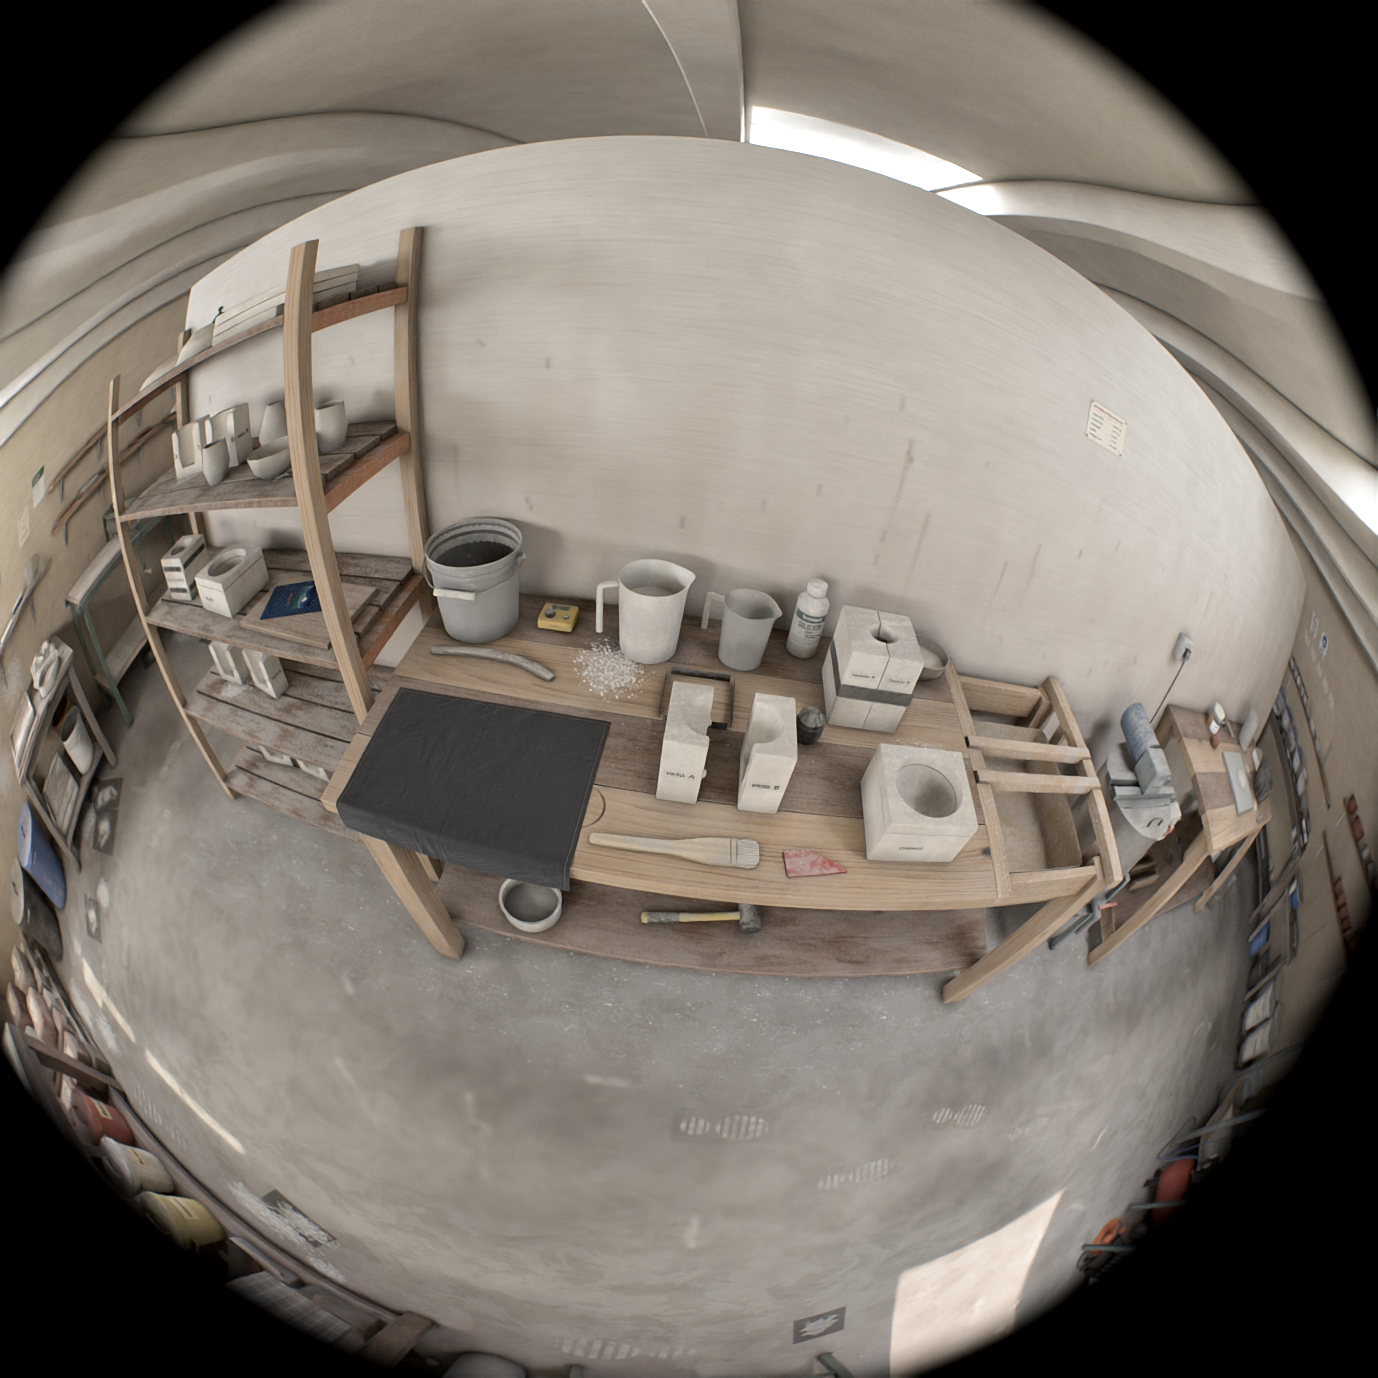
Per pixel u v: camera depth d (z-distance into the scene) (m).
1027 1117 0.827
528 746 1.034
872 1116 1.062
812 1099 1.147
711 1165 0.971
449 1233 0.557
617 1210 0.808
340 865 1.620
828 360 0.949
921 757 0.935
